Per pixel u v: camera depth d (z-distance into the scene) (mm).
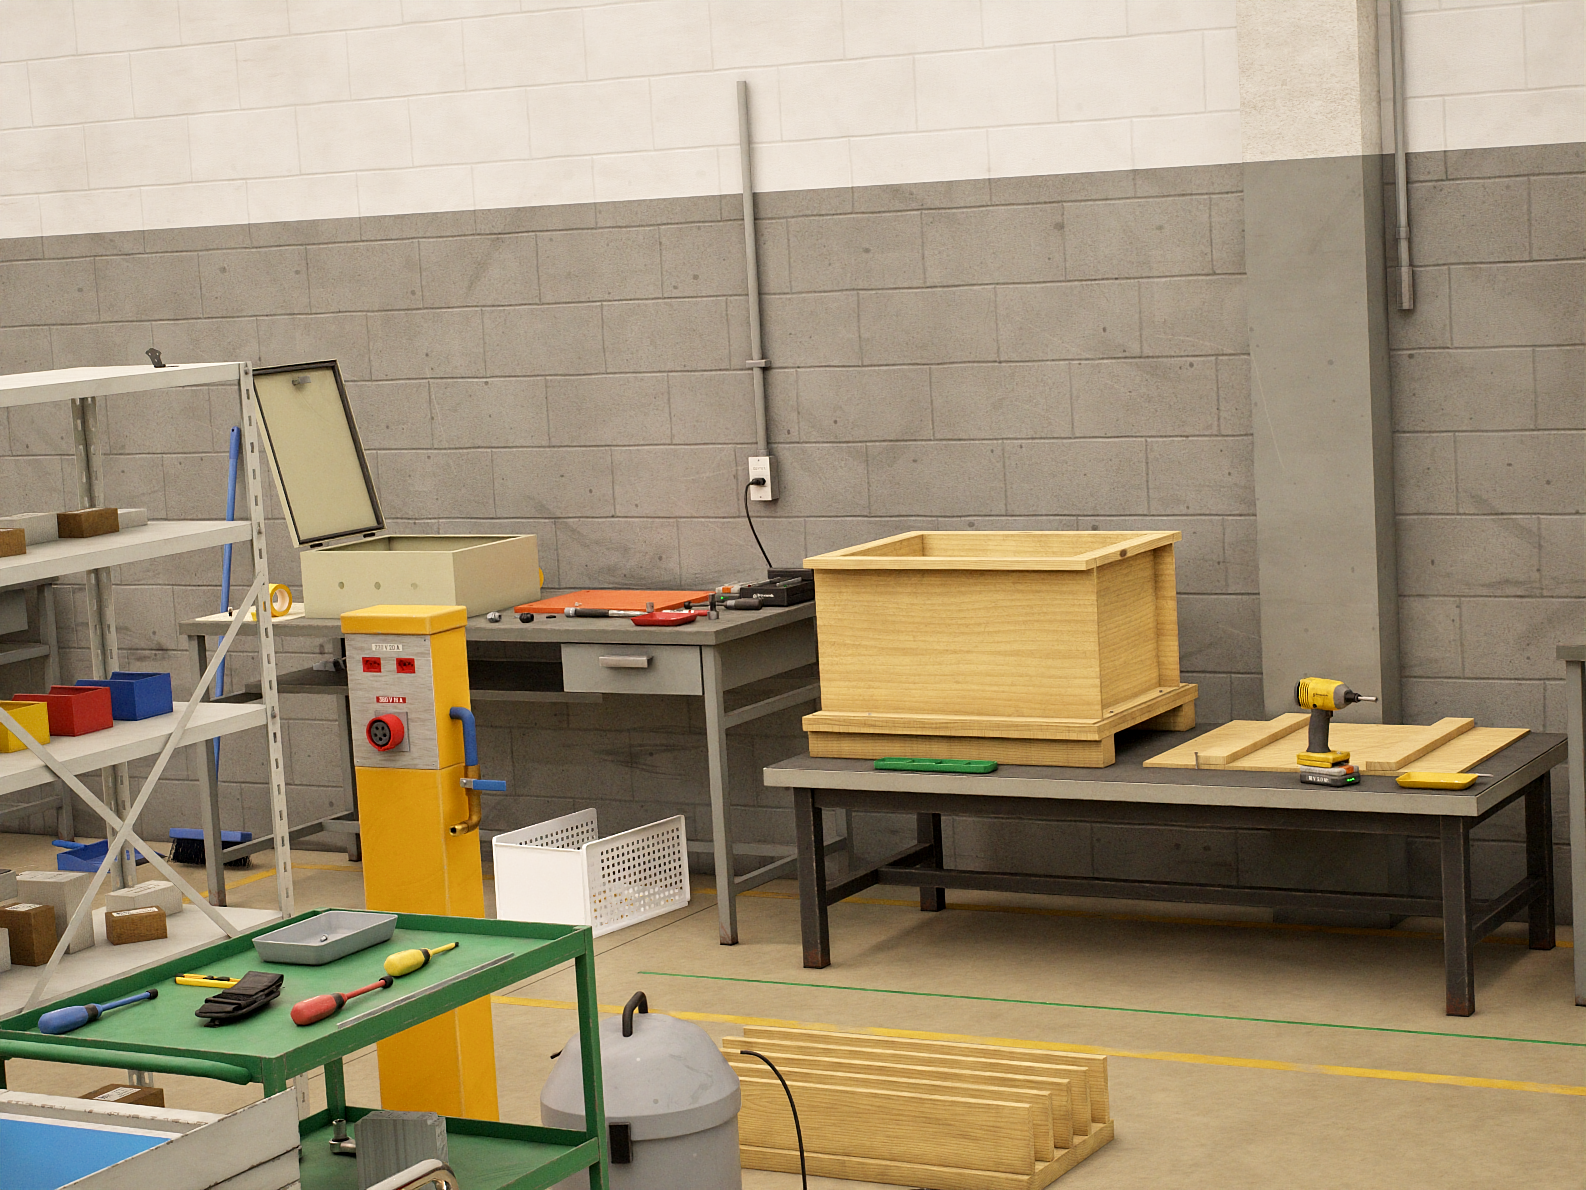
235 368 5954
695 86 8594
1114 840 8292
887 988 7505
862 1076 6136
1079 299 8135
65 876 5893
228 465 9542
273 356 9405
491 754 9216
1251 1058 6727
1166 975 7473
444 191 9033
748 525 8698
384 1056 6288
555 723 9094
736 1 8499
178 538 5817
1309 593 7782
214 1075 4028
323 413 8907
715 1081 5435
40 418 9875
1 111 9785
